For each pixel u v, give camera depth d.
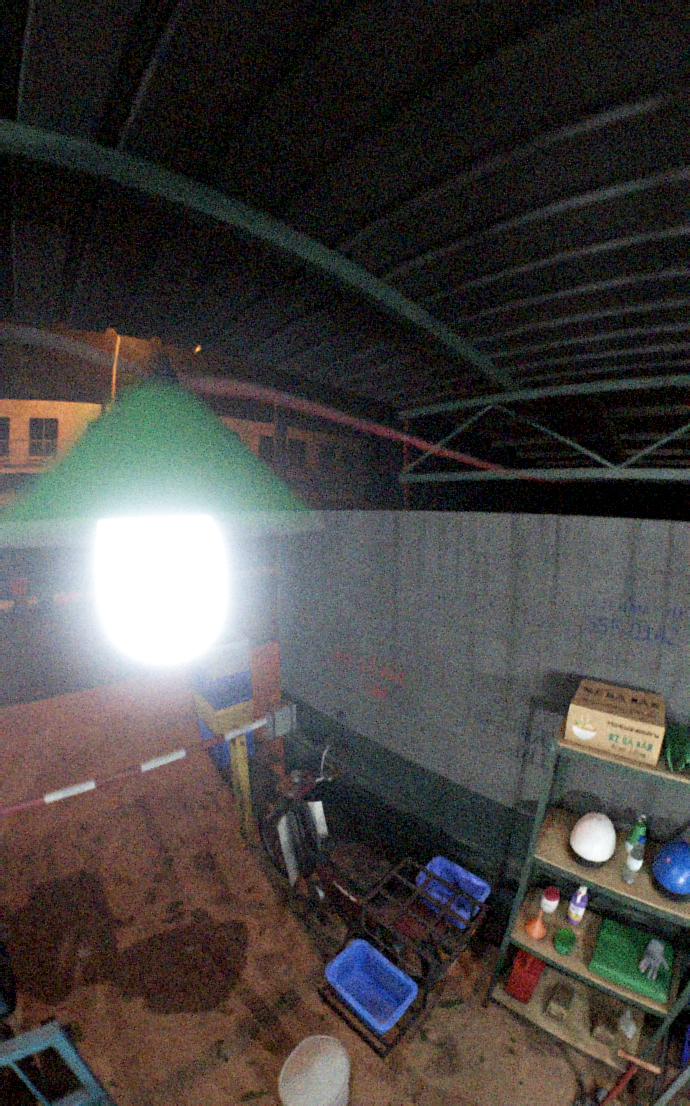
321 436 21.424
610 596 1.498
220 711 3.996
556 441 3.748
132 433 0.228
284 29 0.301
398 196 0.662
